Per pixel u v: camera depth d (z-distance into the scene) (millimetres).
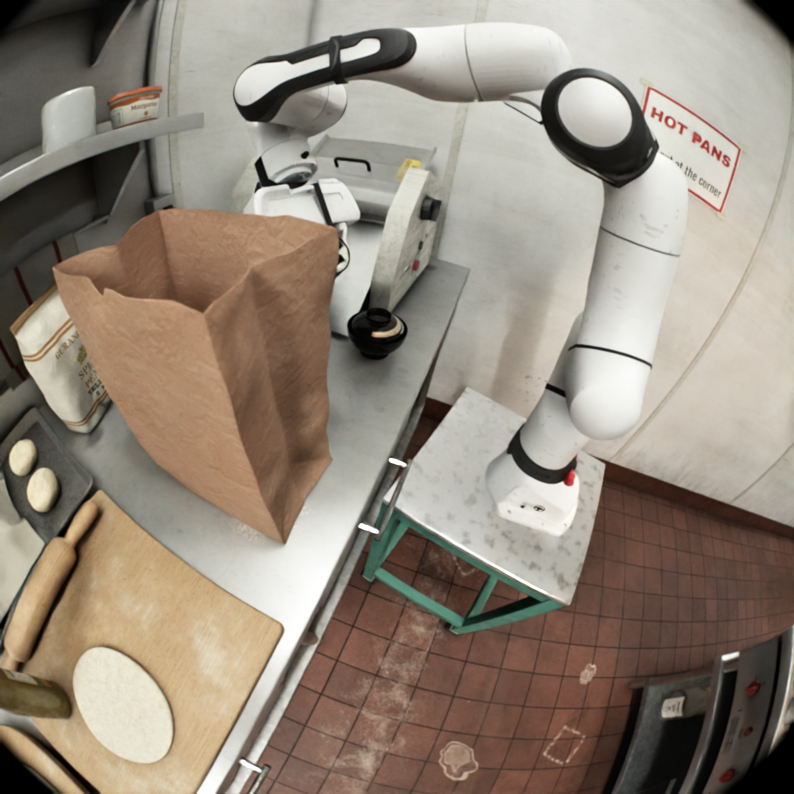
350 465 503
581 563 521
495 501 609
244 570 360
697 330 917
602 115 171
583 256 977
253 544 388
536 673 877
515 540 555
